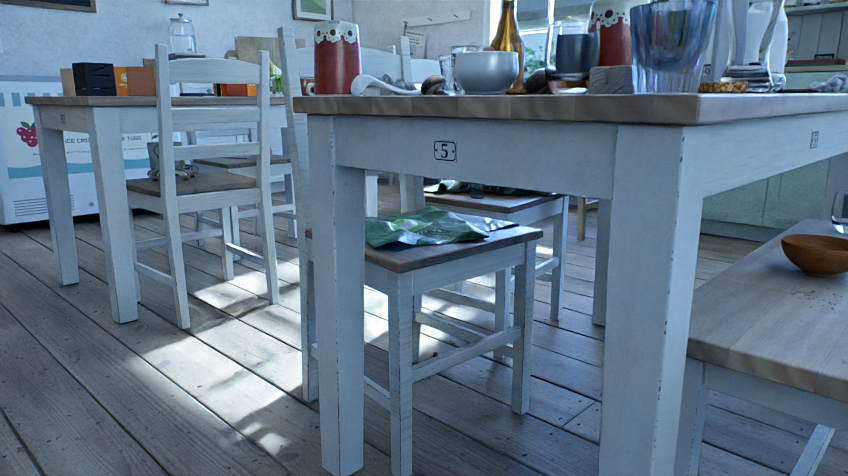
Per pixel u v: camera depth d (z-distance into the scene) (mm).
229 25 4651
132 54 4175
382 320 2006
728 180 727
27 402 1479
